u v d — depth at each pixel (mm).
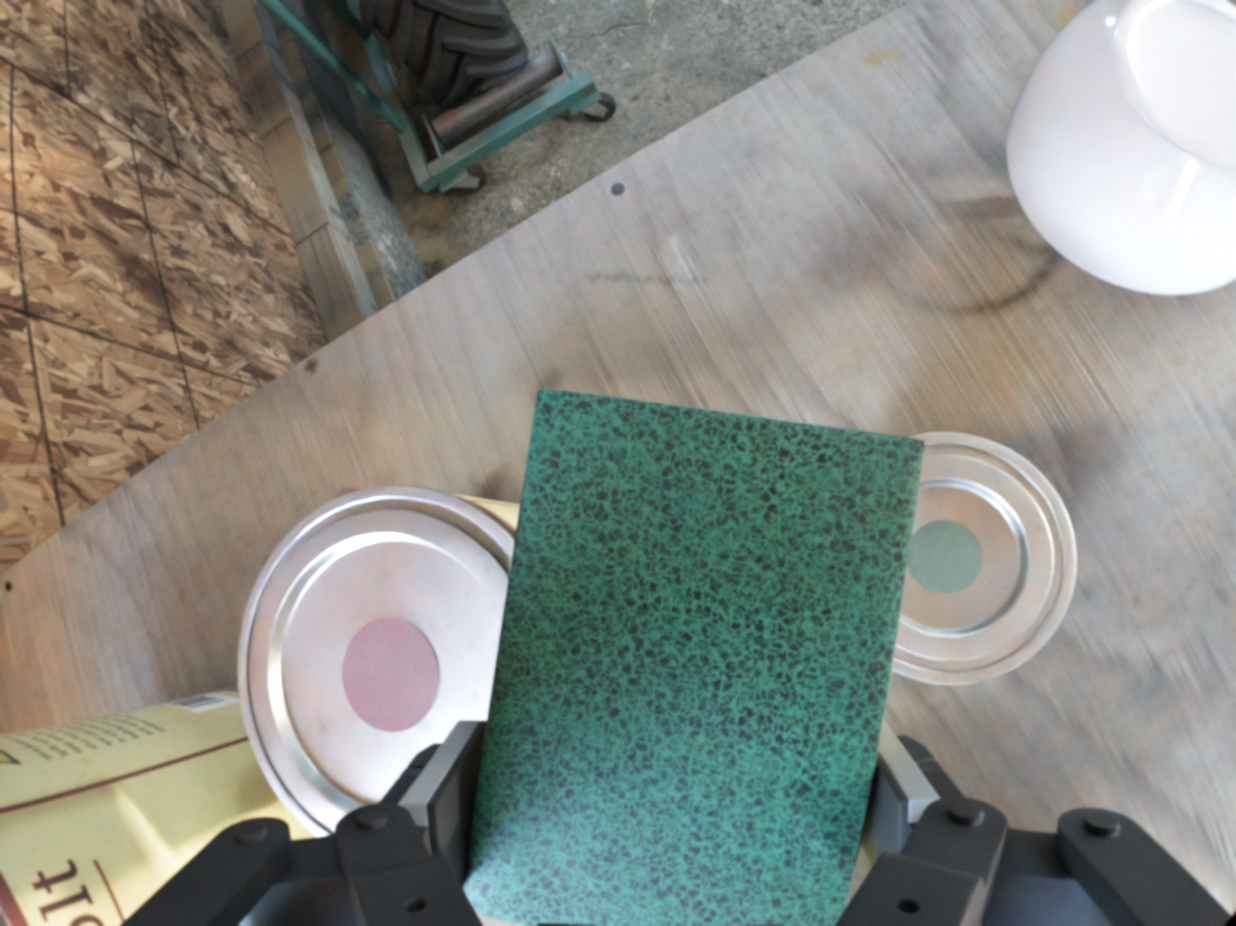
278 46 1440
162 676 360
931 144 290
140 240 824
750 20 1407
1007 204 278
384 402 344
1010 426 266
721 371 301
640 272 317
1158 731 235
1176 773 230
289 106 1332
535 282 331
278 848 93
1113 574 248
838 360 288
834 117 303
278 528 351
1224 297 248
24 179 665
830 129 303
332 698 195
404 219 1565
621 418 118
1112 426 255
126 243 795
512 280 335
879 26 304
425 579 192
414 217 1559
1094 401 258
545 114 1366
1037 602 186
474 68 1212
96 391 651
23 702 392
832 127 303
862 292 289
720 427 116
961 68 291
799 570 113
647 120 1436
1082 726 243
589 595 117
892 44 301
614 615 116
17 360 572
